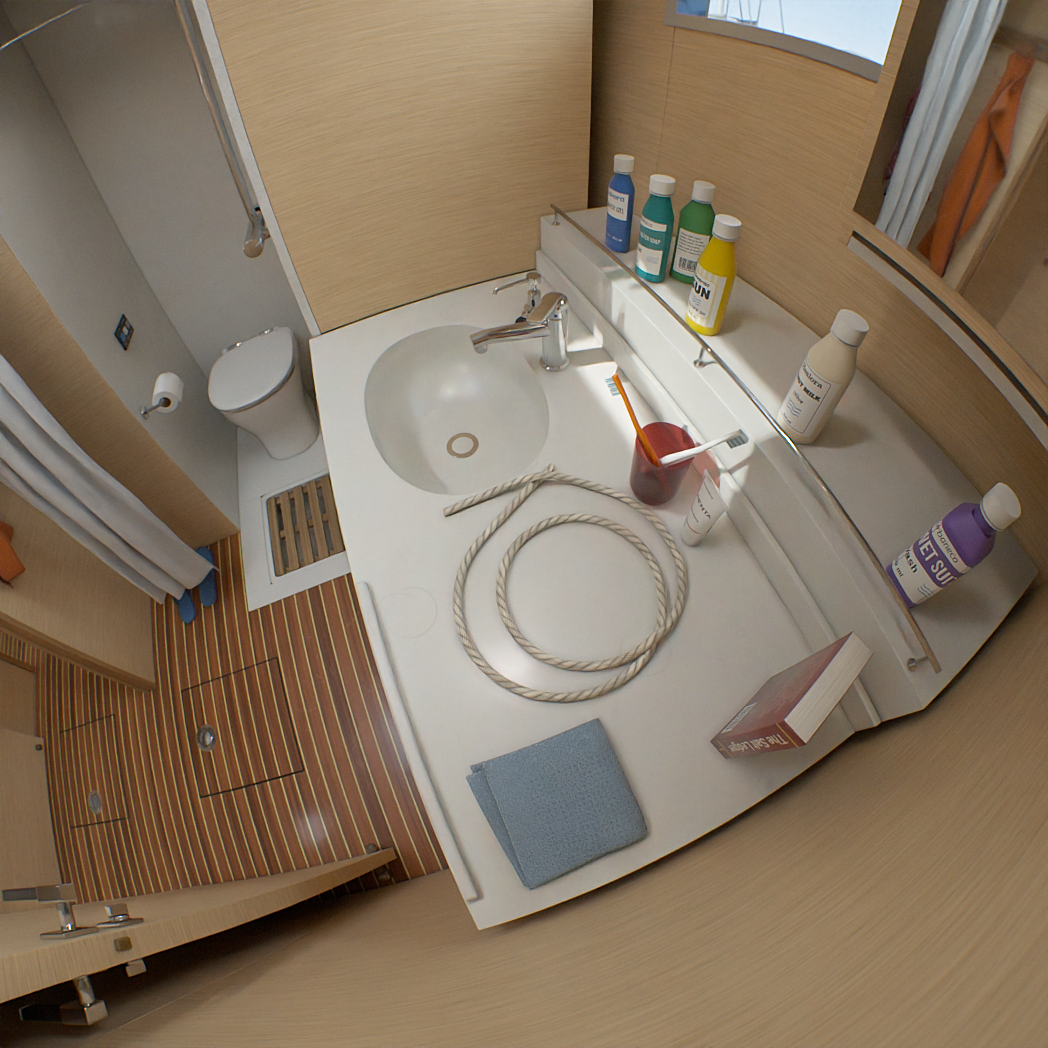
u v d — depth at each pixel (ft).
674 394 2.229
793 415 1.682
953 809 0.627
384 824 3.859
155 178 3.145
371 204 2.283
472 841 1.474
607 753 1.556
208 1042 0.595
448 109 1.950
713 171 2.098
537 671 1.791
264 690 4.503
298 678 4.580
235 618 4.914
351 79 1.599
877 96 0.771
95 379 2.967
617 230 2.373
